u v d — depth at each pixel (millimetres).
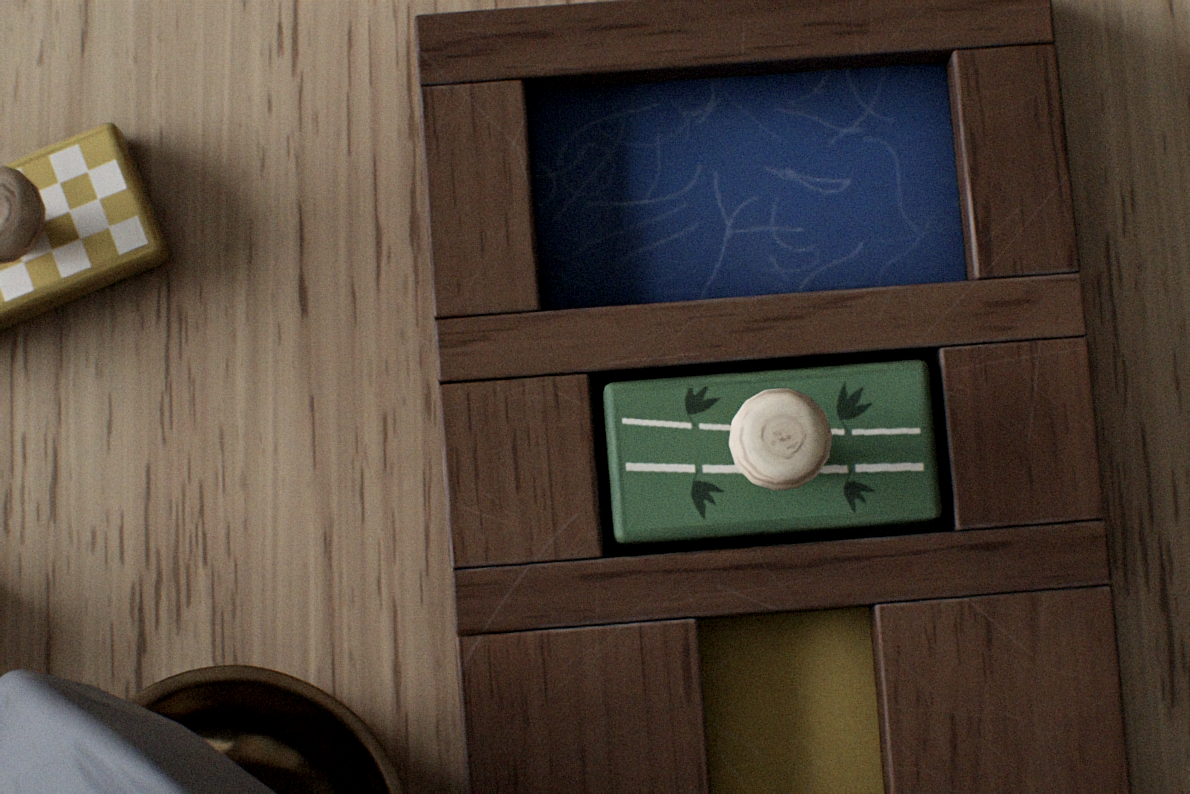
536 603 480
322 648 494
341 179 507
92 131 496
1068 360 488
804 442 461
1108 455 501
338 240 505
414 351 502
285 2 512
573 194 501
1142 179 509
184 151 507
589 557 482
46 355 501
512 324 487
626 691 478
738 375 486
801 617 491
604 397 486
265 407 501
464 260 489
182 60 510
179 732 370
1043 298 489
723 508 482
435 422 501
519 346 487
